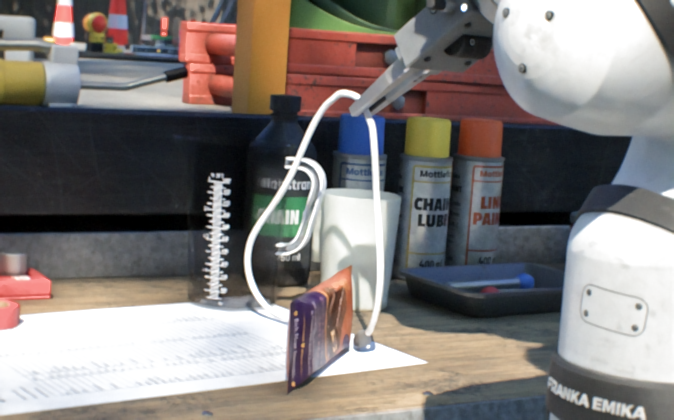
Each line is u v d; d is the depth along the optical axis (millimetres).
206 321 1274
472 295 1362
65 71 1574
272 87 1573
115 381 1036
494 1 1028
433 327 1321
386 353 1195
